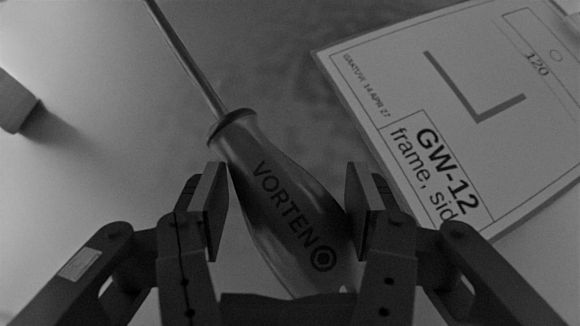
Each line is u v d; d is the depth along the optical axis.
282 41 0.320
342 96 0.285
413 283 0.071
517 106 0.264
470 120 0.264
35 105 0.333
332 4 0.334
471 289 0.219
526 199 0.234
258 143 0.136
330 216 0.127
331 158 0.269
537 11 0.306
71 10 0.396
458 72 0.283
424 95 0.277
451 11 0.312
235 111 0.136
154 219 0.265
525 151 0.248
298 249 0.121
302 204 0.125
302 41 0.318
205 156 0.281
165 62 0.328
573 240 0.220
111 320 0.086
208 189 0.116
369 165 0.263
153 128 0.298
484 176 0.245
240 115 0.135
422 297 0.222
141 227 0.263
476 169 0.248
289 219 0.123
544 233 0.226
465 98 0.272
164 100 0.309
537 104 0.263
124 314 0.089
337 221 0.128
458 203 0.240
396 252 0.087
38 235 0.270
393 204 0.116
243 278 0.241
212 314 0.064
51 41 0.375
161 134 0.295
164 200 0.270
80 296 0.071
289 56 0.312
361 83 0.287
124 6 0.377
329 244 0.122
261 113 0.291
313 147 0.274
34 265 0.259
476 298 0.079
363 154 0.267
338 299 0.076
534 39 0.291
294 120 0.285
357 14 0.326
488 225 0.231
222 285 0.240
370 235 0.106
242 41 0.326
